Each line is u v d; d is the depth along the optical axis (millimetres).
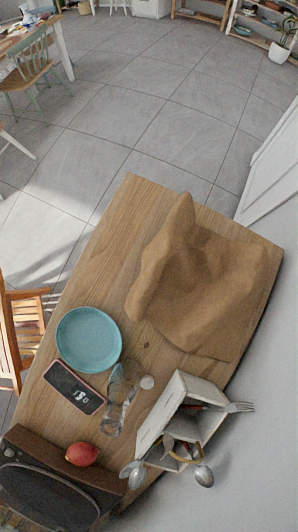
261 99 1519
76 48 1686
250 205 1024
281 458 167
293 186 556
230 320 422
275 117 1482
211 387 388
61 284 1259
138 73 1558
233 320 426
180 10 1658
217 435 344
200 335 404
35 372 431
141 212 492
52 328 450
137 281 401
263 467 180
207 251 454
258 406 298
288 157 706
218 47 1680
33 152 1417
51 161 1398
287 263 466
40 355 439
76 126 1449
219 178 1367
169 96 1498
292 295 389
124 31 1748
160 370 436
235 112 1476
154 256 382
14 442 312
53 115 1479
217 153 1401
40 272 1271
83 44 1700
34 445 341
